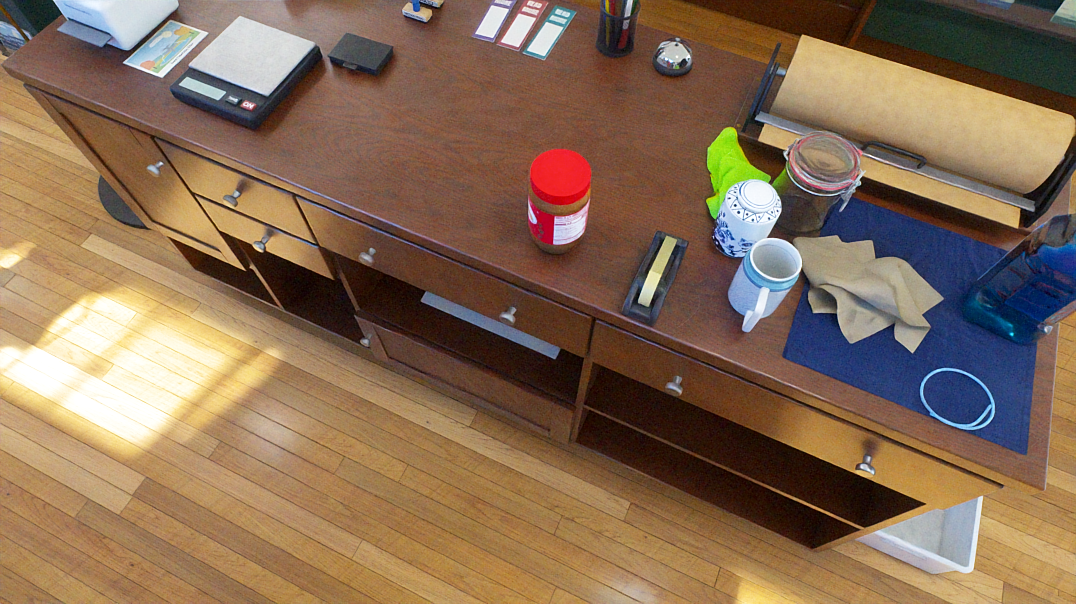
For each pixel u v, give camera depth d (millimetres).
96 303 2109
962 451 971
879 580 1741
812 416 1062
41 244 2216
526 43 1386
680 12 2844
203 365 2010
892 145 1157
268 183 1250
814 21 2699
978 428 984
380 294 1682
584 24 1418
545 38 1391
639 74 1345
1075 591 1735
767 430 1174
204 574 1723
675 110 1298
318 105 1290
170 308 2104
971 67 2577
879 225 1168
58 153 2409
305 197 1219
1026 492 970
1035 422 994
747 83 1337
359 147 1239
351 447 1893
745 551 1771
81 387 1969
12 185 2334
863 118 1135
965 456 967
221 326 2075
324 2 1440
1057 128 1058
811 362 1036
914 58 2645
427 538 1775
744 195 1028
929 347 1051
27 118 2490
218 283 2152
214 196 1411
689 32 2782
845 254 1114
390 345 1749
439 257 1179
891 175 1159
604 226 1159
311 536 1774
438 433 1917
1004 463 963
